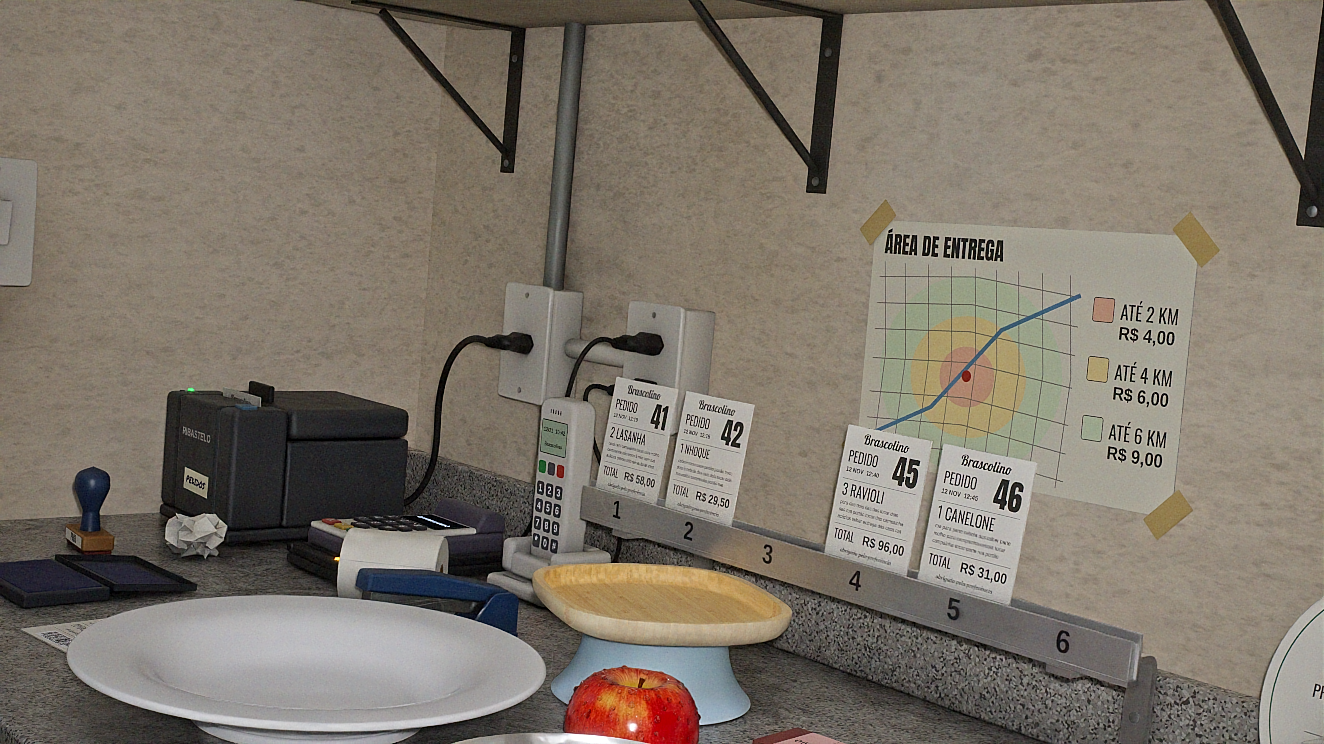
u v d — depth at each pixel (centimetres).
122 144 164.4
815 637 131.9
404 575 125.7
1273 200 112.5
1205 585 116.3
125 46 163.2
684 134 157.1
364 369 185.9
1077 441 124.1
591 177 167.5
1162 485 118.7
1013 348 128.5
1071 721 113.9
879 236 138.7
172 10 165.9
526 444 175.5
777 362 147.8
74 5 159.4
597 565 125.0
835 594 116.8
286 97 175.3
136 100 164.7
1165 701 108.5
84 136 161.8
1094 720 112.5
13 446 161.3
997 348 129.6
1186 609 117.4
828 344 143.2
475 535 151.9
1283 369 112.0
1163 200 118.9
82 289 163.7
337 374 183.7
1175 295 118.0
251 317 176.0
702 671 114.3
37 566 135.3
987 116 130.6
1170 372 118.2
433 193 188.7
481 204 181.8
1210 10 116.1
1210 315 116.0
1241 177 114.3
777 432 147.8
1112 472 121.8
